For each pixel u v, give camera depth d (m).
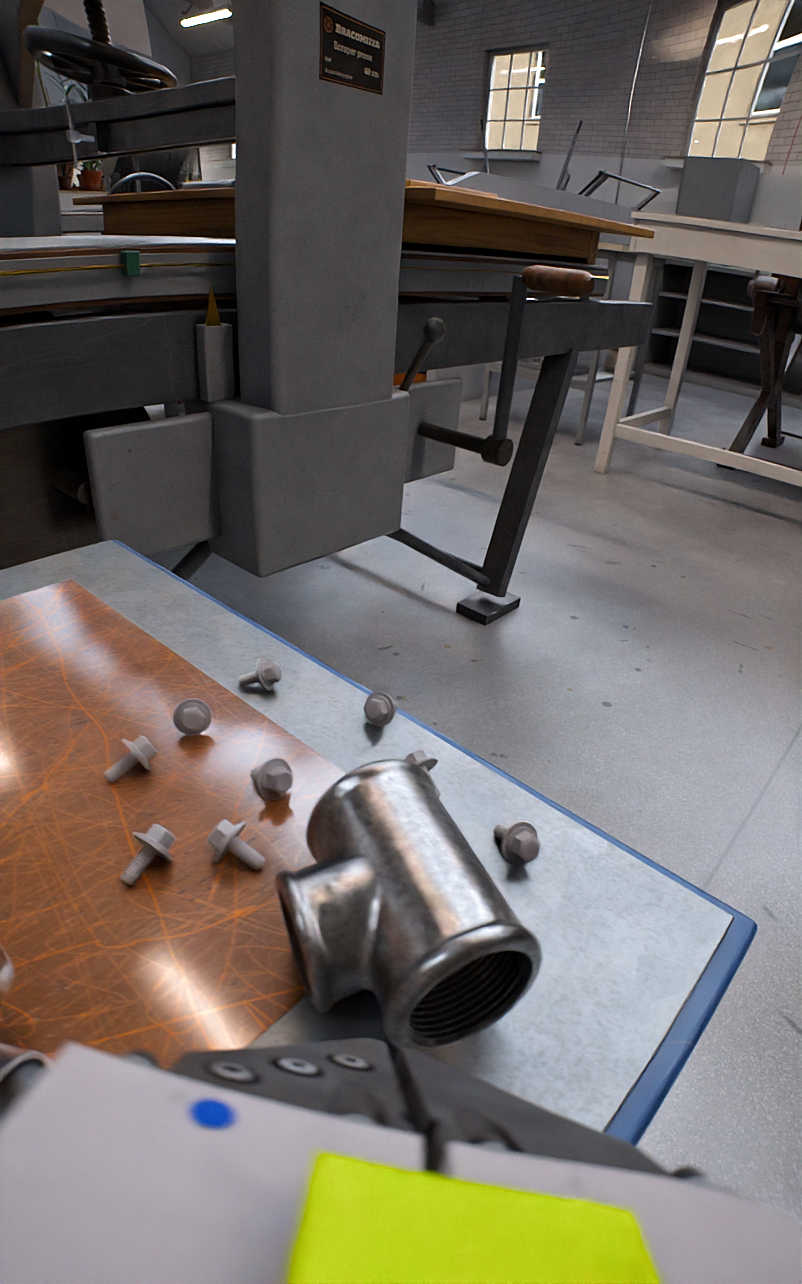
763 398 3.297
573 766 1.294
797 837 1.171
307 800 0.298
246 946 0.237
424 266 1.156
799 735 1.432
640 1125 0.196
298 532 1.019
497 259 1.299
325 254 0.866
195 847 0.272
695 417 4.246
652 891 0.271
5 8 1.298
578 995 0.230
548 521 2.440
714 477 3.093
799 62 8.471
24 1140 0.059
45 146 1.235
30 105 1.408
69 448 0.891
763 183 5.233
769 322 2.895
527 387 4.597
